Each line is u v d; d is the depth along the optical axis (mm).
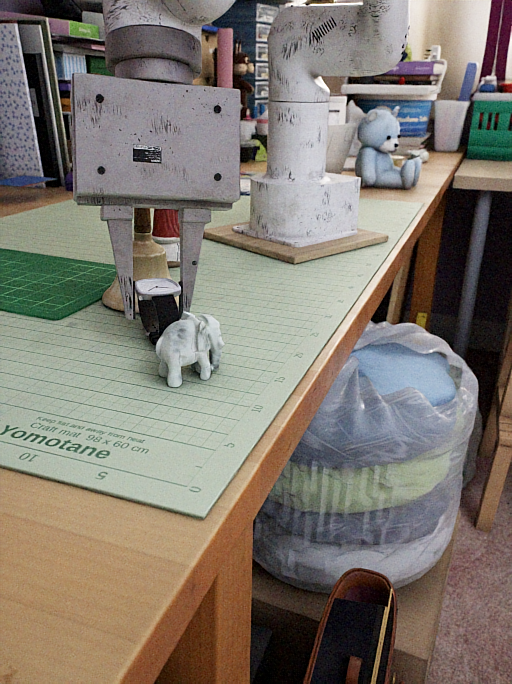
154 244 622
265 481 399
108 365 503
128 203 516
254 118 1820
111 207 512
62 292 660
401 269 1726
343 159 1395
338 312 625
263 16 1823
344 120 1791
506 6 1971
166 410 437
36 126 1243
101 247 843
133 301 529
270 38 796
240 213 1067
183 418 427
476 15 2005
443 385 890
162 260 621
